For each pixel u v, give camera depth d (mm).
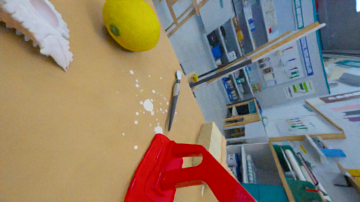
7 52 134
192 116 387
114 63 213
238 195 140
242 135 3711
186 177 184
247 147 2530
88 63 182
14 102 127
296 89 4182
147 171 201
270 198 1618
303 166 2213
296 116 3366
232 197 141
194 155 216
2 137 118
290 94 4277
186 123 346
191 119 377
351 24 6043
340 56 6079
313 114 3230
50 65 152
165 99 296
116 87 203
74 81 163
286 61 3906
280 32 3789
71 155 143
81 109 160
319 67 3851
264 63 4013
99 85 184
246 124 3062
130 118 207
